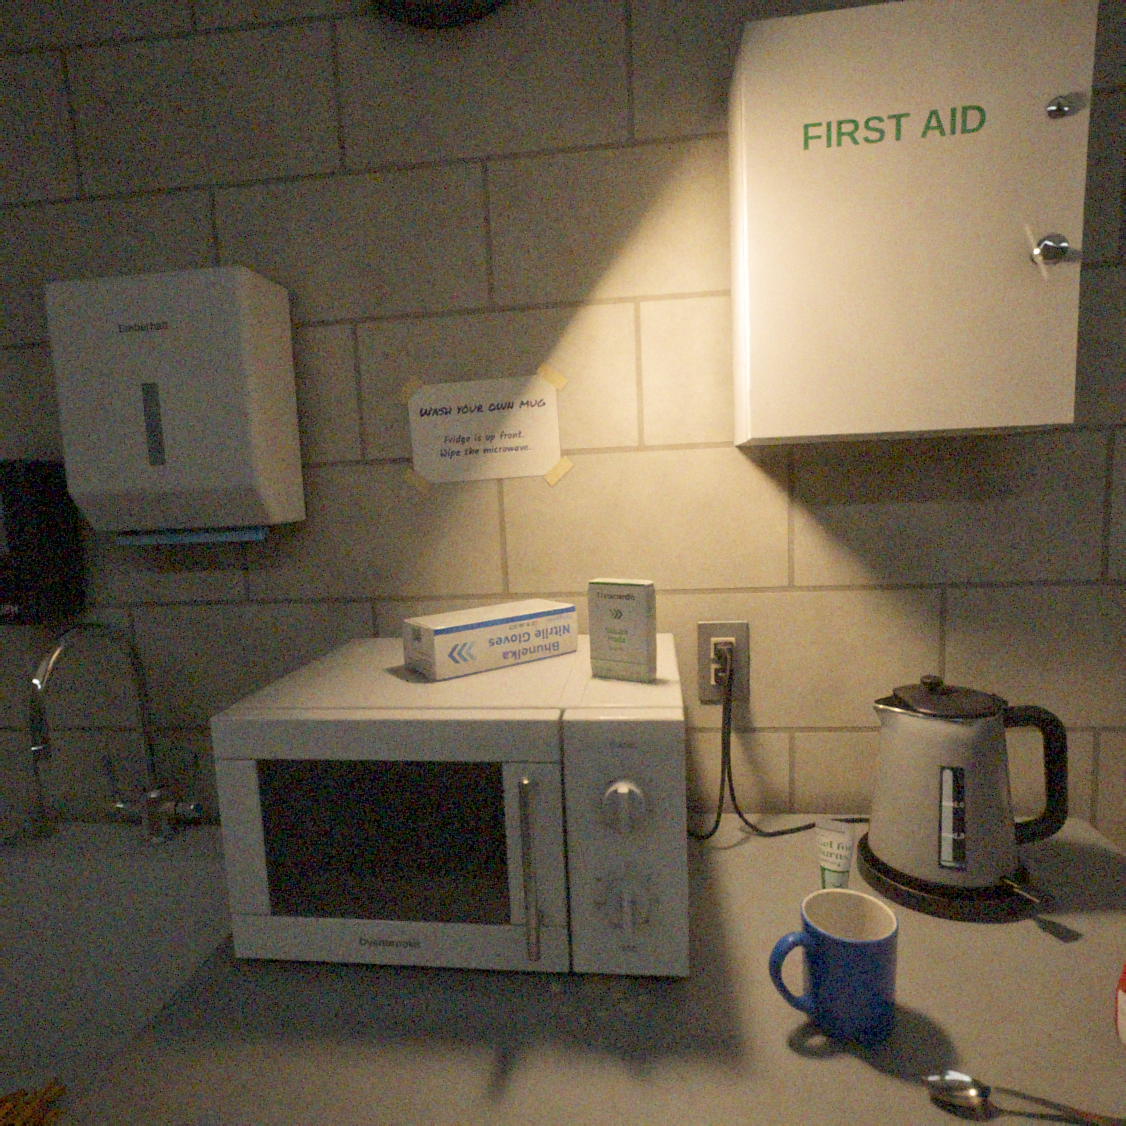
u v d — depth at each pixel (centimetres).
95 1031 107.3
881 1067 58.0
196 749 114.8
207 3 100.4
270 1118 55.7
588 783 65.9
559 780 66.3
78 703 116.4
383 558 107.1
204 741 114.4
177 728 114.7
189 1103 57.5
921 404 81.4
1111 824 99.0
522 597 105.2
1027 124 76.8
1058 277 78.2
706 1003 65.7
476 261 100.2
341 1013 66.4
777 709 102.7
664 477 100.7
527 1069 59.2
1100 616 95.9
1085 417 93.2
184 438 94.8
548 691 73.5
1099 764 98.2
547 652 87.2
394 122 99.3
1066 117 76.3
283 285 103.9
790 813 104.3
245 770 70.0
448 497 104.8
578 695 71.6
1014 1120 53.2
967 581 97.4
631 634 75.1
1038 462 94.5
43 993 108.0
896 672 100.0
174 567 111.4
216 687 113.0
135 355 94.3
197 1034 64.7
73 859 106.0
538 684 76.2
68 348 95.3
